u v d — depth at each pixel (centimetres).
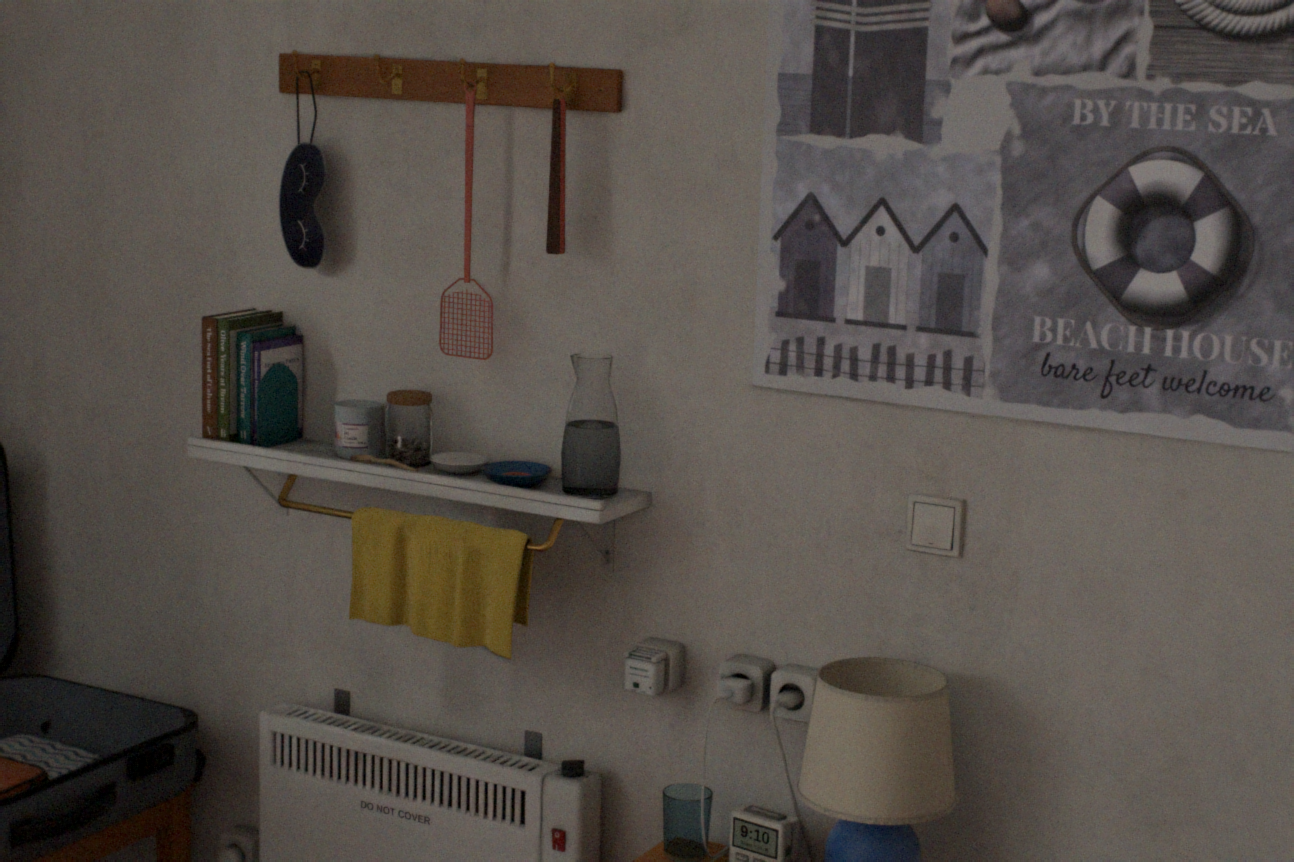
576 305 311.1
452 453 321.9
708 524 305.9
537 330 315.0
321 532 340.4
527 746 326.6
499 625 302.7
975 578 287.2
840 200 286.3
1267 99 257.4
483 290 312.7
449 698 333.0
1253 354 262.8
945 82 276.7
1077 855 286.1
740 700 298.7
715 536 305.7
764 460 300.0
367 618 314.4
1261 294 261.2
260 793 342.7
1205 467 269.8
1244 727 272.4
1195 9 259.9
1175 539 273.1
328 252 331.4
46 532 369.8
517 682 326.3
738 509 303.2
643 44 299.5
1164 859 280.2
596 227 307.6
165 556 357.3
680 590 309.8
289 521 343.2
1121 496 275.7
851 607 296.9
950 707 291.9
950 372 282.4
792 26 285.9
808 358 292.1
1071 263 272.2
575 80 303.4
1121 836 282.7
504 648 302.8
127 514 360.0
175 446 352.6
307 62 326.0
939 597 290.2
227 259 341.3
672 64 297.7
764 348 295.1
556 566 319.6
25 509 371.4
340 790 334.5
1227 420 265.6
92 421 360.7
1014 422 281.3
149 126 345.0
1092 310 271.8
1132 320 269.5
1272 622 268.7
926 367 283.9
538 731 325.7
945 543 287.2
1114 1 264.5
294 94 330.1
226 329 326.0
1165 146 264.2
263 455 324.4
